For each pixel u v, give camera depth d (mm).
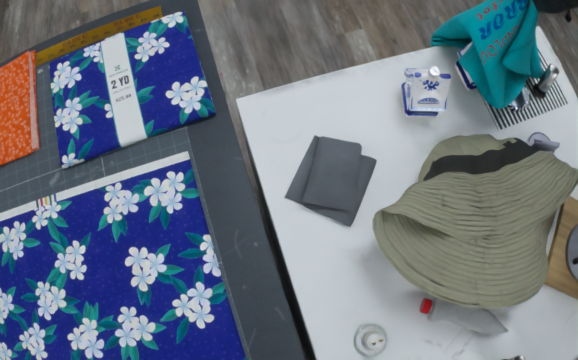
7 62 810
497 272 547
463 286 548
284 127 716
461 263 555
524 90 691
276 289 671
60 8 1968
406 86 705
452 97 729
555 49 1859
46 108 771
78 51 787
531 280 548
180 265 683
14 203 717
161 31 792
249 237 696
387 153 700
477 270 549
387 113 721
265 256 687
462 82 737
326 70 1818
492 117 715
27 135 749
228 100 1785
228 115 757
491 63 612
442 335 615
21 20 1966
